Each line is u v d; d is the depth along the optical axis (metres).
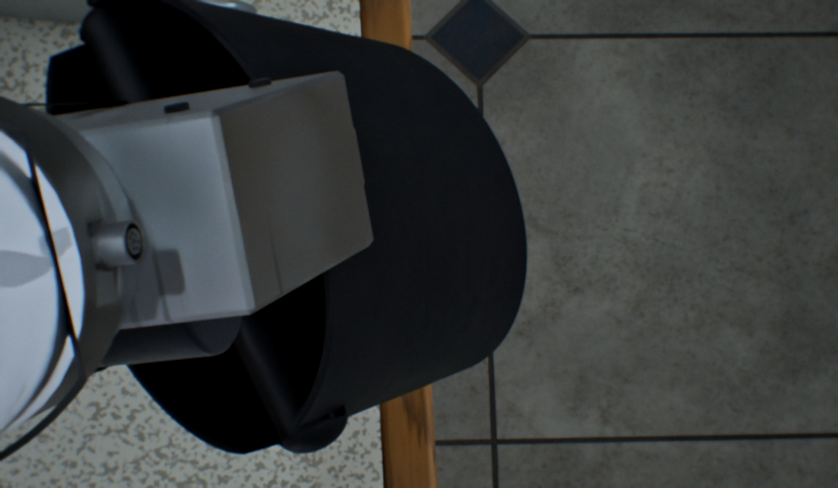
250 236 0.436
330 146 0.488
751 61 1.853
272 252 0.447
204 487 0.960
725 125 1.833
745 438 1.746
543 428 1.740
